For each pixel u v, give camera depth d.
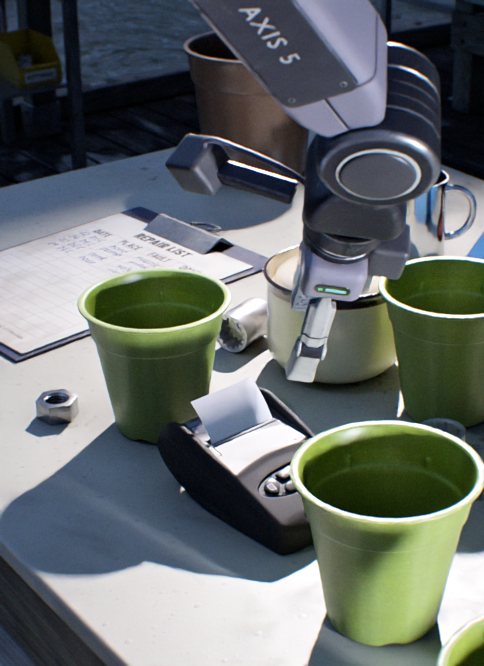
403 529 0.798
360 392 1.164
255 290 1.355
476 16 4.627
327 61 0.584
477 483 0.825
